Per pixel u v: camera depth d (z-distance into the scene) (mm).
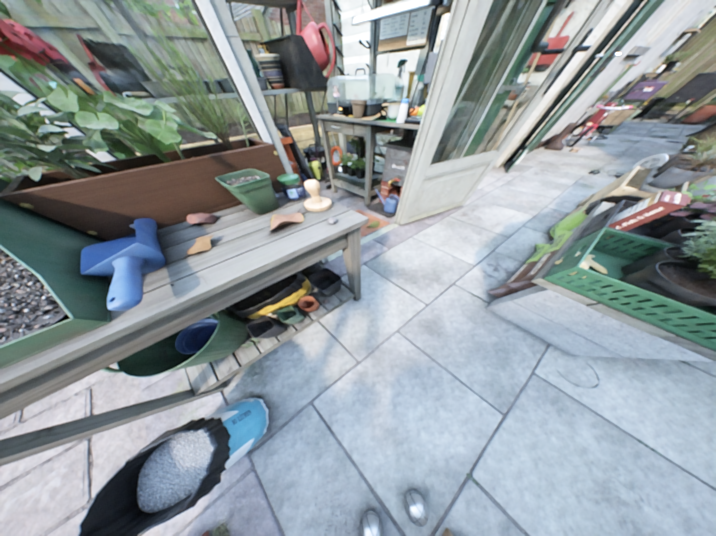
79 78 1033
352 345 863
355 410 694
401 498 545
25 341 182
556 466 577
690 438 609
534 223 1486
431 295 1041
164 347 622
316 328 930
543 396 702
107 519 393
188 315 299
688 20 2465
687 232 616
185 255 305
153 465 483
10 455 292
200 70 2145
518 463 585
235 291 324
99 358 256
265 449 629
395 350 840
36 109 218
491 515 518
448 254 1279
